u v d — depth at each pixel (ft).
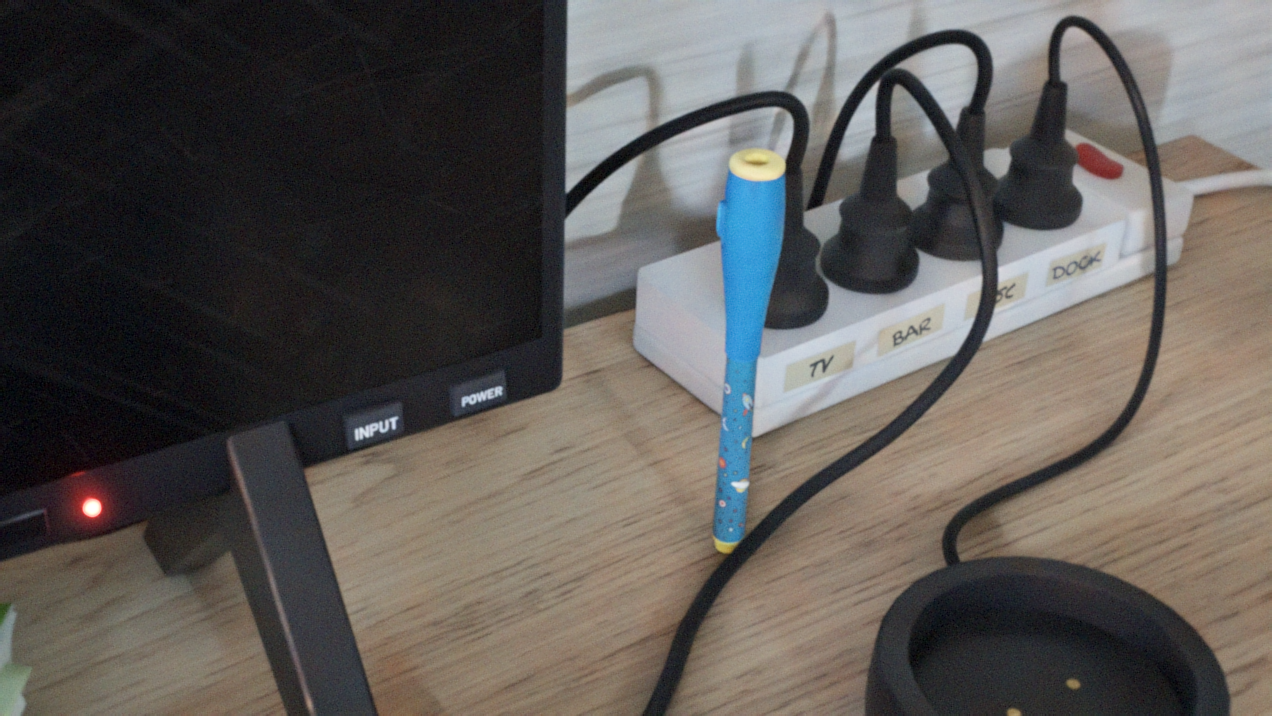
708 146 2.489
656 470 2.084
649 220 2.494
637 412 2.182
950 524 1.976
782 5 2.439
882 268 2.192
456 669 1.792
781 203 1.717
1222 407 2.233
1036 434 2.170
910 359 2.250
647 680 1.788
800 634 1.853
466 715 1.738
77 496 1.461
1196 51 3.001
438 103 1.459
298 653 1.514
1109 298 2.449
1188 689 1.709
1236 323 2.404
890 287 2.199
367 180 1.459
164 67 1.316
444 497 2.028
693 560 1.948
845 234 2.204
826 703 1.768
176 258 1.400
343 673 1.529
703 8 2.364
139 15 1.286
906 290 2.218
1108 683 1.749
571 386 2.225
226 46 1.334
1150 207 2.429
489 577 1.913
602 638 1.838
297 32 1.360
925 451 2.133
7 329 1.352
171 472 1.499
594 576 1.920
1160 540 2.004
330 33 1.375
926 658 1.770
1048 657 1.778
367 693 1.536
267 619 1.551
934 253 2.283
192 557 1.766
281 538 1.521
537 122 1.521
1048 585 1.820
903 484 2.076
